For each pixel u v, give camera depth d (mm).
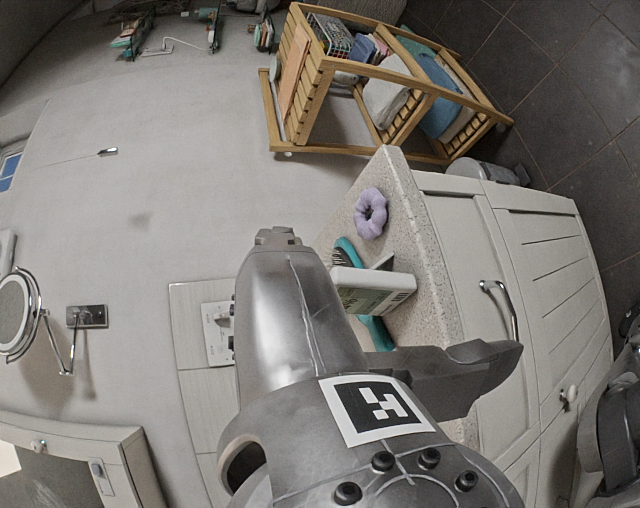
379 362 91
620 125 339
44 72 718
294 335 75
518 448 219
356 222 324
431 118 885
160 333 567
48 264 520
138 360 527
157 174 705
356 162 913
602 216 484
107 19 918
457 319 226
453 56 892
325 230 460
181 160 741
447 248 298
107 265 580
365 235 308
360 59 803
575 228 485
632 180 348
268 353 70
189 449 483
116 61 839
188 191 712
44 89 688
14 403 342
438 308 226
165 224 662
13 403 341
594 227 519
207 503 433
